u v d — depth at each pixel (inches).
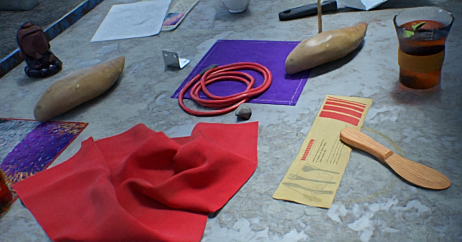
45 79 39.42
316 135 29.45
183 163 27.11
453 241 22.36
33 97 37.27
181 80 37.02
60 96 33.62
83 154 30.09
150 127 32.36
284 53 38.62
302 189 25.95
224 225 24.58
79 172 28.54
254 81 34.88
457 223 23.16
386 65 35.48
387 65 35.47
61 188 28.06
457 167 26.17
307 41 35.22
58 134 32.81
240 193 26.31
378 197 24.99
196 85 35.55
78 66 40.70
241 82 35.69
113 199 24.71
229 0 45.09
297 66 35.00
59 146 31.68
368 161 27.28
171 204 25.58
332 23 42.18
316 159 27.58
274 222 24.37
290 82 34.96
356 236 23.12
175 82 36.87
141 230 23.39
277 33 41.80
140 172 28.19
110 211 24.43
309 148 28.53
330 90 33.61
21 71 40.98
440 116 29.90
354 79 34.42
